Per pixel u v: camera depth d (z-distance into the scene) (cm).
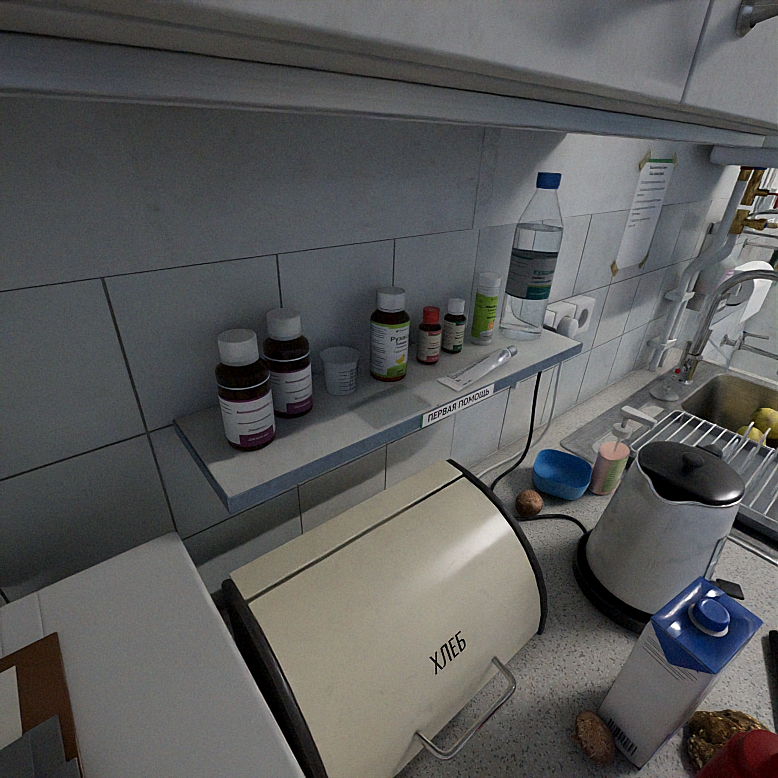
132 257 35.9
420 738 43.0
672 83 20.9
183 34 10.3
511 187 61.7
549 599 62.5
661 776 44.9
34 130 29.1
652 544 54.1
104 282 35.2
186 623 29.7
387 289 48.6
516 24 13.7
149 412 41.8
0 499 36.6
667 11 18.4
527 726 48.6
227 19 9.3
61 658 27.1
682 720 41.1
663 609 40.5
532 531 73.4
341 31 10.5
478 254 62.7
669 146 86.4
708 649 37.3
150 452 43.5
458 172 54.4
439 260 58.2
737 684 53.1
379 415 45.6
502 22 13.3
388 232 51.4
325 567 46.4
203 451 39.4
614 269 92.1
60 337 34.7
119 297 36.2
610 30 16.6
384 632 43.4
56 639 28.1
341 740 38.6
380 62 13.5
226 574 56.9
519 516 76.2
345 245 48.1
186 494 48.1
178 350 41.1
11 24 9.7
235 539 55.4
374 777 40.8
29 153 29.4
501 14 13.2
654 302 115.3
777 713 50.3
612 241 86.7
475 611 48.9
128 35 10.6
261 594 48.9
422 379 52.7
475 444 84.9
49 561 41.4
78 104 30.0
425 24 11.8
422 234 54.8
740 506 79.9
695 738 46.8
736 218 105.4
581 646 56.7
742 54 24.4
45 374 35.1
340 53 12.6
